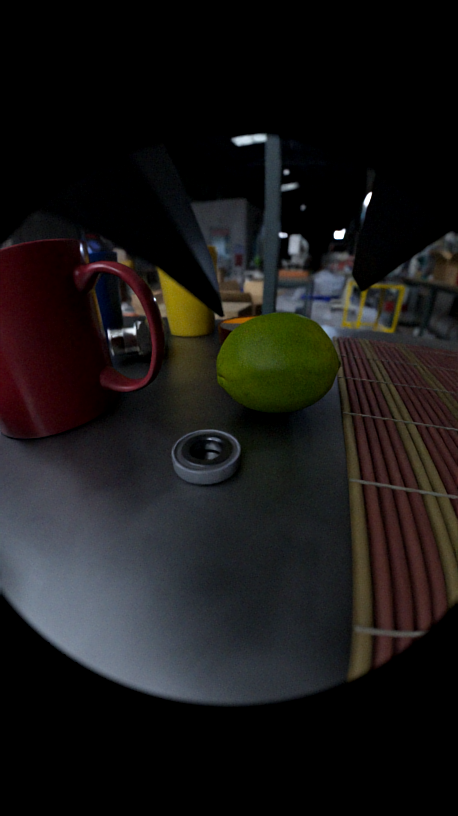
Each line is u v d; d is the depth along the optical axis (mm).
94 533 84
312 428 138
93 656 52
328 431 136
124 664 52
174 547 81
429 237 56
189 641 58
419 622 55
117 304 285
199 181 11007
